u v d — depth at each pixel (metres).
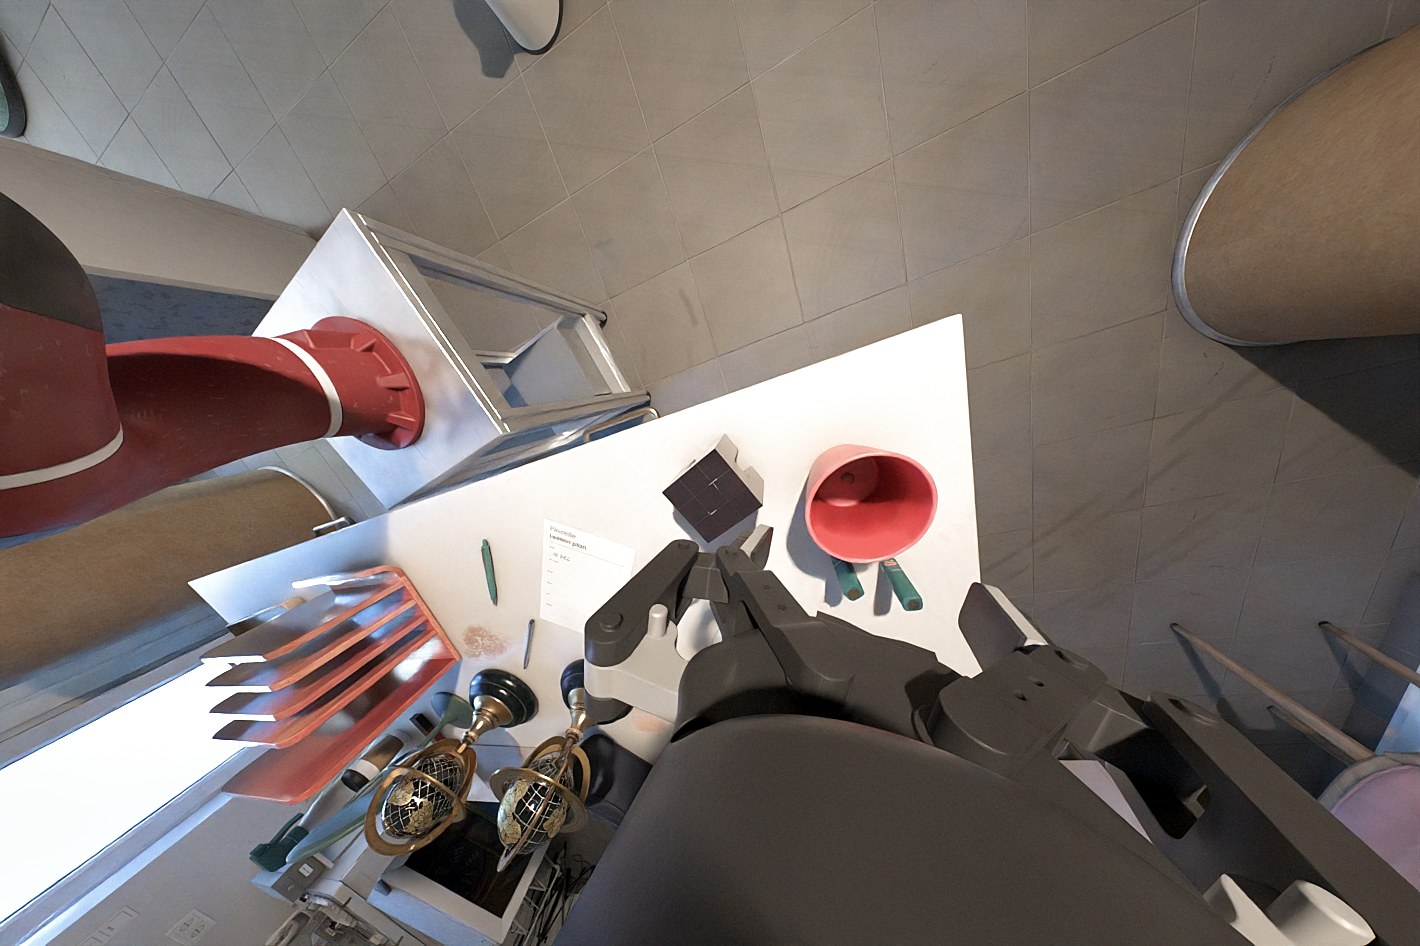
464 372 0.469
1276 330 0.691
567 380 0.896
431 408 0.493
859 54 0.728
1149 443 0.898
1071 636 1.161
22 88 1.130
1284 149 0.597
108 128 1.126
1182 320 0.791
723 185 0.864
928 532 0.352
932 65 0.713
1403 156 0.476
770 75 0.768
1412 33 0.518
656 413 0.440
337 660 0.493
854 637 0.080
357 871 1.748
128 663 1.648
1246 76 0.638
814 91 0.764
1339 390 0.783
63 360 0.199
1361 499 0.854
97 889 1.457
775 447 0.348
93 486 0.242
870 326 0.921
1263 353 0.784
